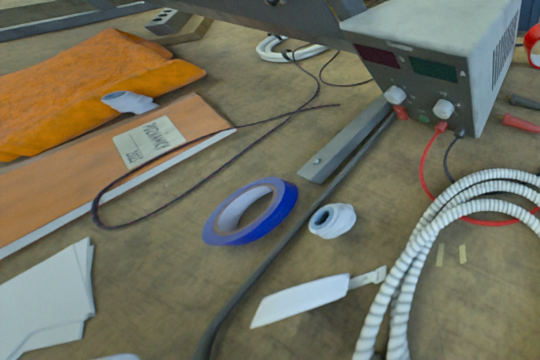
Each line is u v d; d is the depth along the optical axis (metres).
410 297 0.144
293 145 0.249
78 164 0.210
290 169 0.227
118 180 0.198
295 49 0.379
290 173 0.223
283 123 0.271
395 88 0.208
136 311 0.145
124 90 0.267
